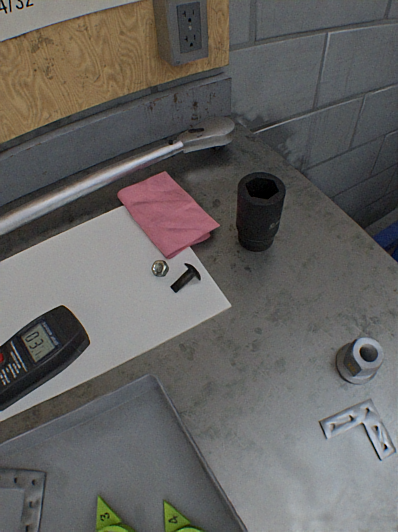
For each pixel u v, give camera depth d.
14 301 0.397
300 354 0.343
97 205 0.496
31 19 0.353
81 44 0.411
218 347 0.354
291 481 0.266
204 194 0.497
